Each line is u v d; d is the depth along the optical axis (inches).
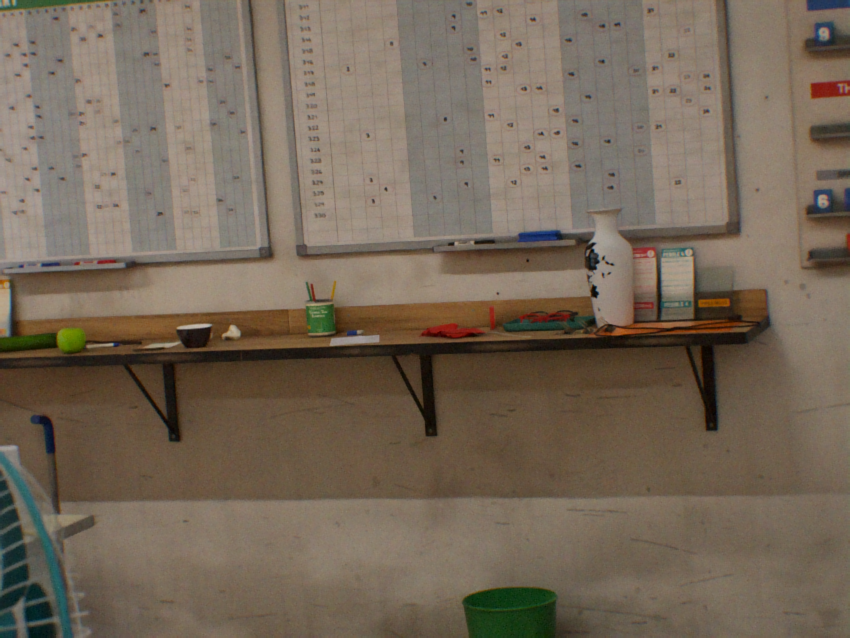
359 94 216.82
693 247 208.11
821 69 201.63
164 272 227.20
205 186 223.70
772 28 203.01
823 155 202.55
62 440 233.76
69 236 229.68
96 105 226.70
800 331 205.68
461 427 218.30
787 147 203.93
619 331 200.59
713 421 209.26
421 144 215.30
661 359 210.53
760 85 204.05
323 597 225.75
